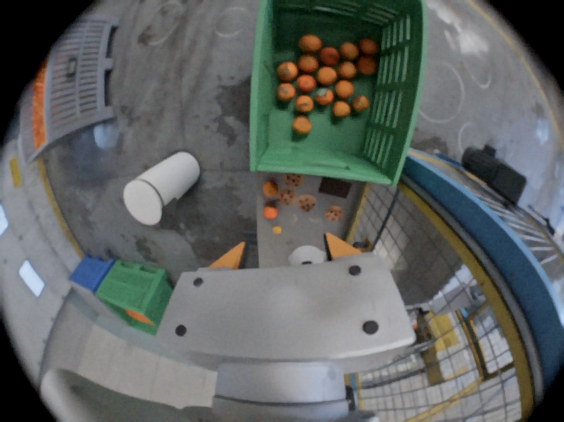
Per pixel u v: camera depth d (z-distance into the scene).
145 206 0.834
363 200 0.647
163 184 0.885
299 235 0.809
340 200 0.697
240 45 0.748
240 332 0.064
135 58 0.613
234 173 1.355
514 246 0.115
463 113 0.900
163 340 0.060
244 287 0.082
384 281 0.073
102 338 1.887
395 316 0.059
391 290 0.068
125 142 1.071
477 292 3.122
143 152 1.164
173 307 0.075
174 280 2.310
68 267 1.565
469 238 0.194
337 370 0.060
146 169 1.266
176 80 0.845
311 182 0.651
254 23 0.641
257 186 0.659
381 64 0.349
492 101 0.704
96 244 1.896
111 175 1.245
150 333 2.194
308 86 0.403
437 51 0.613
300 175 0.622
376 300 0.066
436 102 0.909
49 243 1.117
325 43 0.339
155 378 1.782
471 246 0.185
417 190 0.326
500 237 0.142
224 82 0.915
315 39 0.305
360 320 0.061
